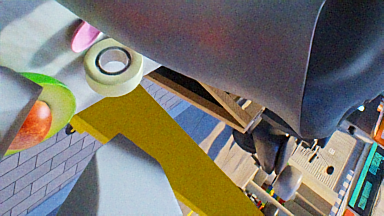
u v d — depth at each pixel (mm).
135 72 368
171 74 1331
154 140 1458
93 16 216
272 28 156
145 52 218
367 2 155
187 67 206
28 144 285
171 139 1460
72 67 378
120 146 103
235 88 199
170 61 210
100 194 73
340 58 155
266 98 184
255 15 161
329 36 154
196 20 180
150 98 1543
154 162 108
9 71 107
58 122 320
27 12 297
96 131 1492
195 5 178
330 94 158
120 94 369
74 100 317
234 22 170
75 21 347
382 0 155
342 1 154
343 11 154
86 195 79
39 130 286
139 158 103
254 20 162
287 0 148
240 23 168
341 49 155
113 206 72
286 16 149
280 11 151
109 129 1477
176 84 1279
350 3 154
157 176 100
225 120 1150
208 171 1402
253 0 160
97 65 381
